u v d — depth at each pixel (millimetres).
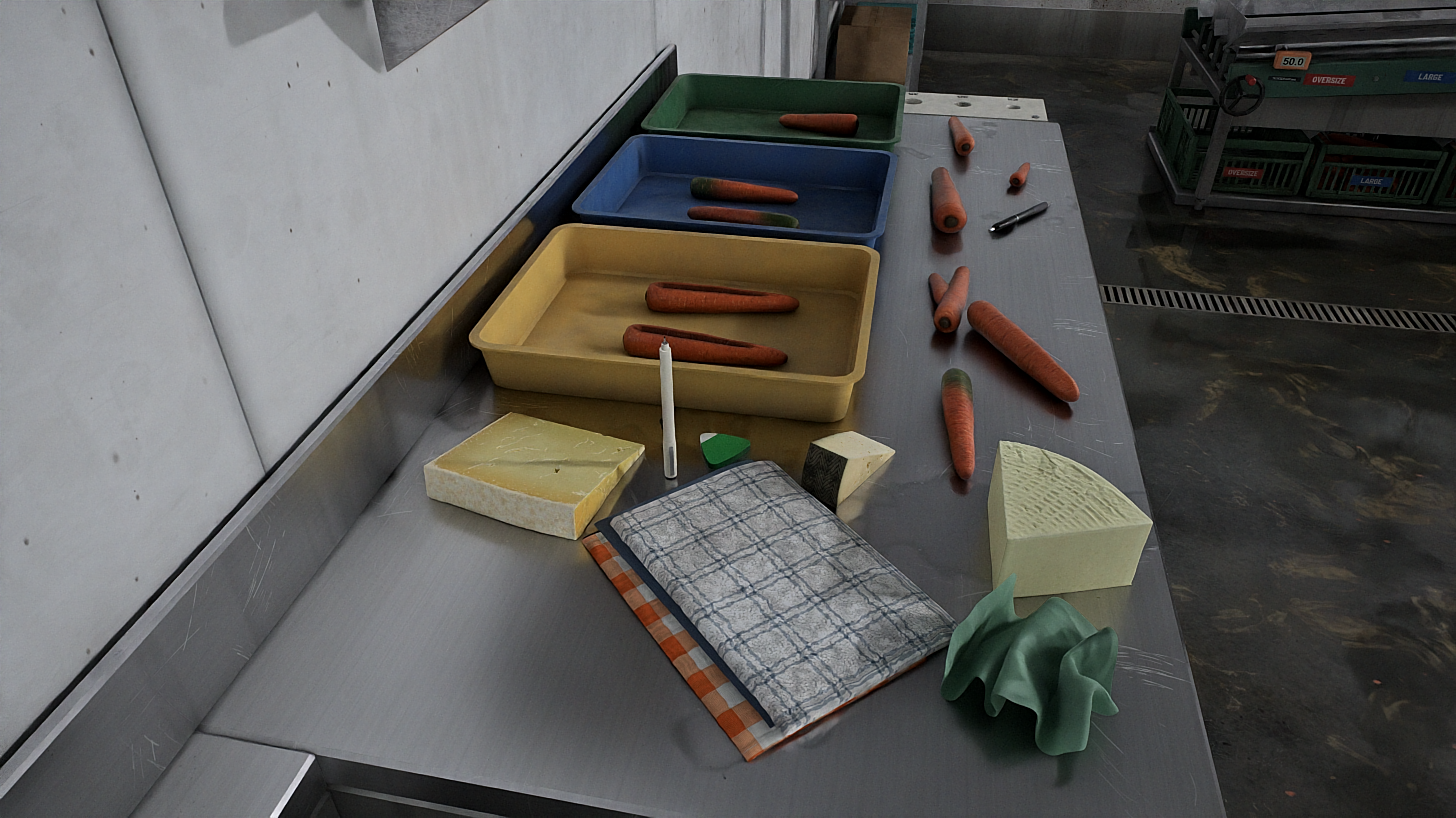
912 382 1011
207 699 670
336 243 798
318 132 757
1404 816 1556
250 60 672
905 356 1053
